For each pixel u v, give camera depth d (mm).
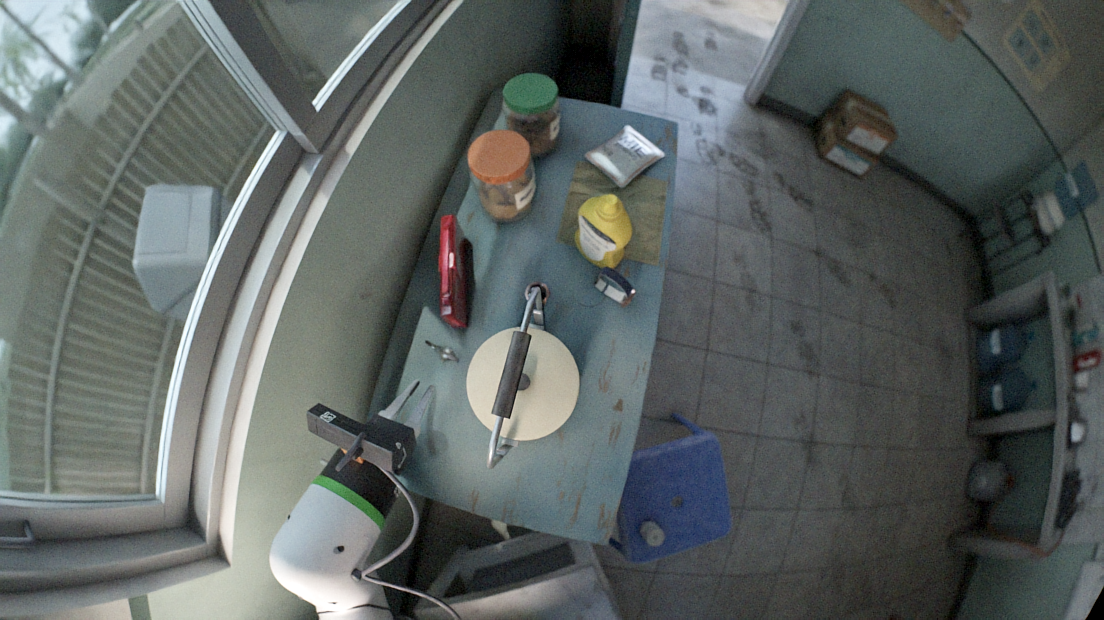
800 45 1267
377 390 608
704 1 2188
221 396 310
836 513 1045
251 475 322
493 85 881
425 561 1085
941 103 990
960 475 952
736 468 1166
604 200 503
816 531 1031
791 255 1440
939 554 803
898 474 1051
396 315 688
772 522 1074
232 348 329
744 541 1061
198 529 251
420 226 707
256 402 335
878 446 1118
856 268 1410
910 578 807
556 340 463
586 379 607
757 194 1547
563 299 654
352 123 449
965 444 1011
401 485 350
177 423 260
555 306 650
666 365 1310
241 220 339
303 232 399
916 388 1181
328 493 313
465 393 605
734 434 1210
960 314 1281
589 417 587
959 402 1107
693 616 965
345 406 548
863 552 946
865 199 1546
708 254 1450
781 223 1494
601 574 954
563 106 808
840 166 1597
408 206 637
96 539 98
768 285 1398
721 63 1883
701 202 1533
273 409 367
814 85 1441
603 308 647
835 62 1240
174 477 243
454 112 710
